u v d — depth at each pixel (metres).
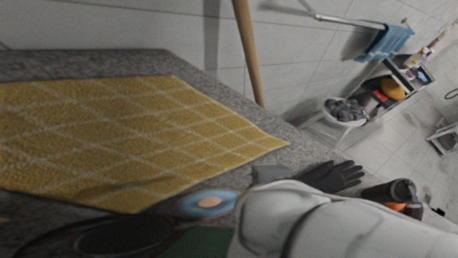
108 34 0.259
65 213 0.206
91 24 0.240
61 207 0.206
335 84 1.031
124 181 0.240
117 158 0.242
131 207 0.236
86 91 0.242
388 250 0.110
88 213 0.216
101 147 0.236
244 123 0.361
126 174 0.243
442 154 2.664
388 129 1.905
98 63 0.260
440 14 0.986
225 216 0.299
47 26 0.219
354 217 0.136
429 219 0.704
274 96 0.730
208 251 0.257
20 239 0.186
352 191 0.494
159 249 0.243
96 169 0.228
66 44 0.243
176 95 0.305
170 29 0.298
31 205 0.195
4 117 0.199
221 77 0.464
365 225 0.129
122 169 0.242
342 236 0.120
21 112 0.207
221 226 0.278
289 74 0.643
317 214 0.140
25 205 0.193
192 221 0.272
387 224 0.134
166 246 0.248
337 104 0.997
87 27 0.240
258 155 0.360
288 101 0.860
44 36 0.225
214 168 0.306
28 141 0.204
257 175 0.212
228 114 0.348
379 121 1.841
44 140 0.211
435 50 2.182
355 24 0.477
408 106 2.413
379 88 1.376
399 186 0.400
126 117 0.259
